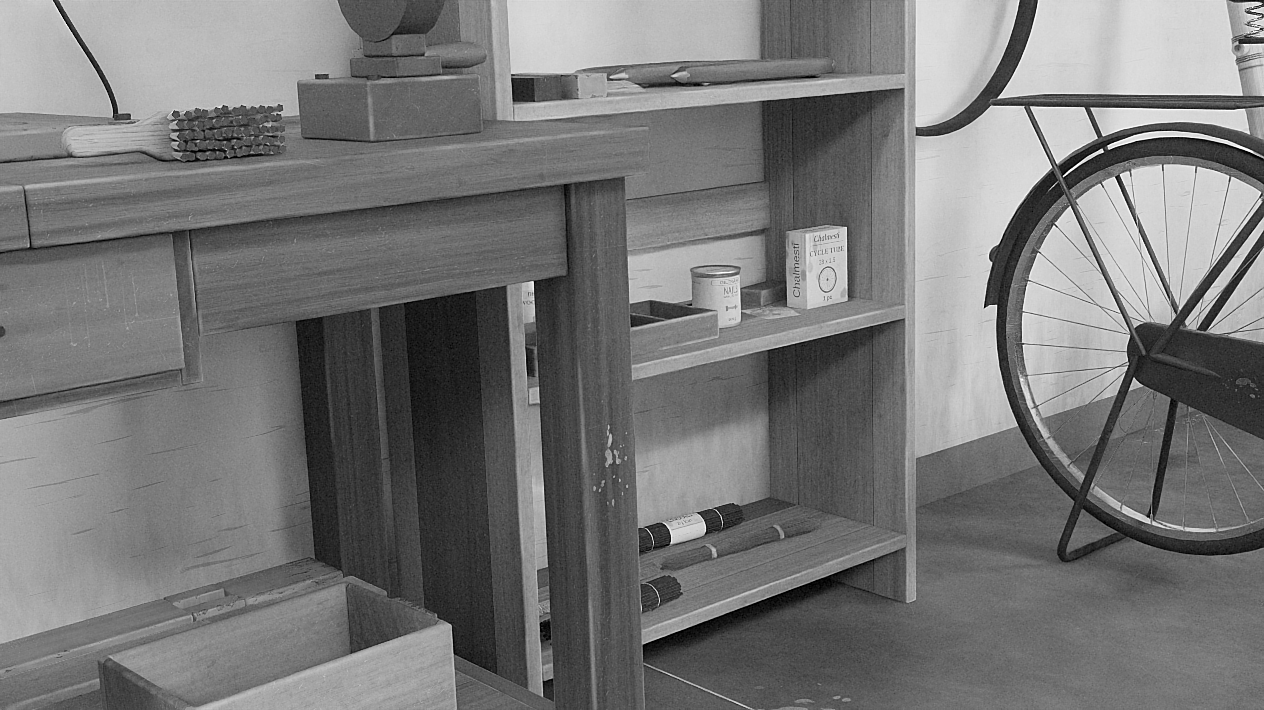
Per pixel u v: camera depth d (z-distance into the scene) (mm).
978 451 3233
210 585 2039
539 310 1710
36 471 1963
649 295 2588
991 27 3077
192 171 1331
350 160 1427
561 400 1706
